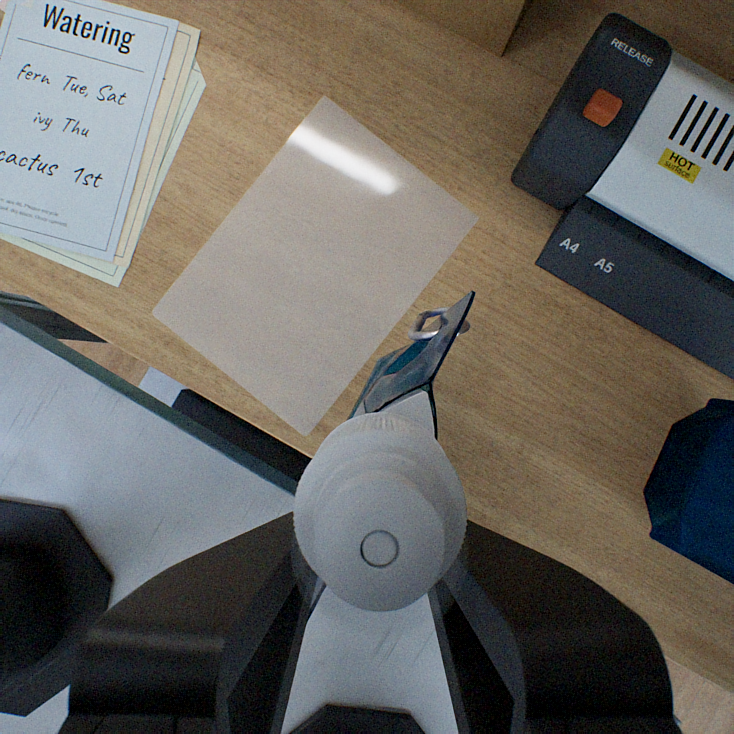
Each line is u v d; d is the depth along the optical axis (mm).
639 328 372
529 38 373
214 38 373
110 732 60
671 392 372
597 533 371
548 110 352
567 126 305
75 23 371
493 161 373
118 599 478
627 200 318
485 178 373
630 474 371
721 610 370
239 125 373
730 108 301
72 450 479
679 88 302
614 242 349
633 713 61
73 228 370
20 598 423
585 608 70
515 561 89
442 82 373
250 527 478
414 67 373
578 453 371
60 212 370
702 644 370
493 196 373
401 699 477
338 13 374
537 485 371
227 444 519
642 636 64
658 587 370
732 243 311
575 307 372
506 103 373
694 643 370
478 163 373
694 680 1226
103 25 371
